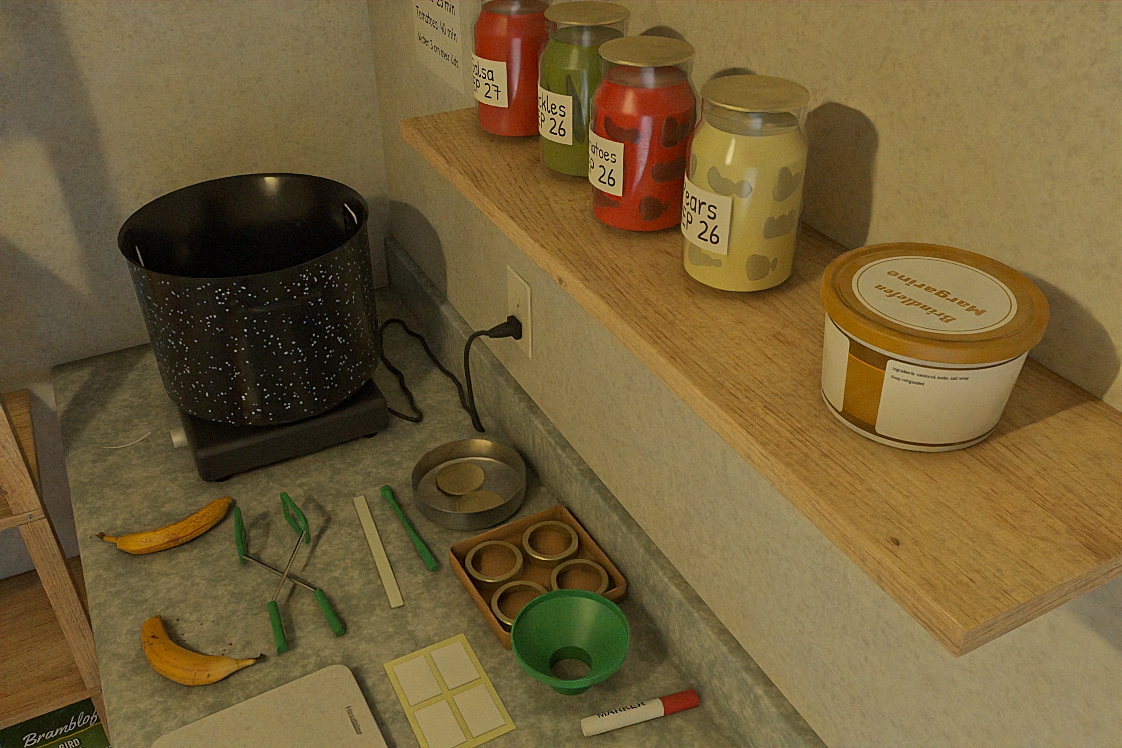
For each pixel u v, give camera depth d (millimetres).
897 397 511
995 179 595
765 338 625
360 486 1409
